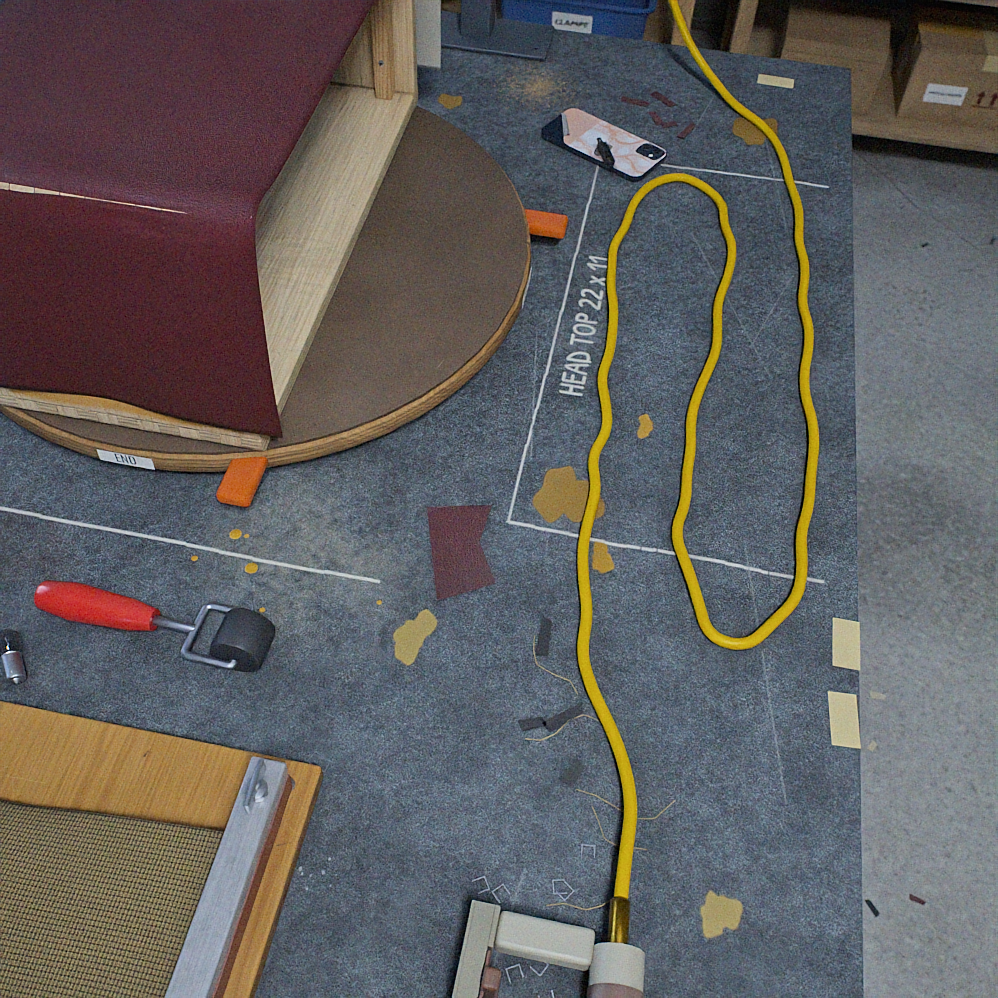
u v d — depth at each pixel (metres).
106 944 0.665
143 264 0.750
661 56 1.412
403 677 0.838
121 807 0.746
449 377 0.978
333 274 1.030
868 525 2.032
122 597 0.841
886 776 1.721
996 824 1.678
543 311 1.101
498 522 0.934
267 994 0.694
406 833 0.762
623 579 0.901
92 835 0.710
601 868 0.751
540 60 1.393
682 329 1.092
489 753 0.801
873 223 2.598
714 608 0.887
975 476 2.115
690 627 0.875
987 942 1.567
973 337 2.361
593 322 1.093
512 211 1.127
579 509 0.945
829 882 0.750
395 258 1.075
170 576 0.889
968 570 1.975
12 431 0.980
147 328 0.799
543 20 2.652
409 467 0.969
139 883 0.689
